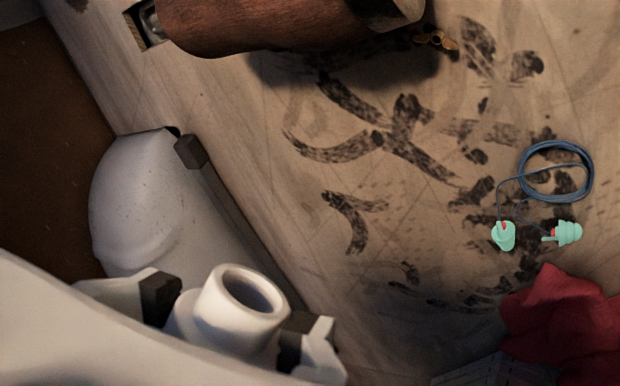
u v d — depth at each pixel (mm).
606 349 430
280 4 194
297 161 487
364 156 432
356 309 715
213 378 73
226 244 654
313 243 609
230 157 544
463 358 693
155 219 561
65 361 65
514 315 501
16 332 70
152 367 72
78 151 601
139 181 555
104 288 117
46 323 76
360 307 702
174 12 241
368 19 199
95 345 73
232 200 613
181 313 118
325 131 431
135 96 542
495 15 251
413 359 791
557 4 217
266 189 560
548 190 340
